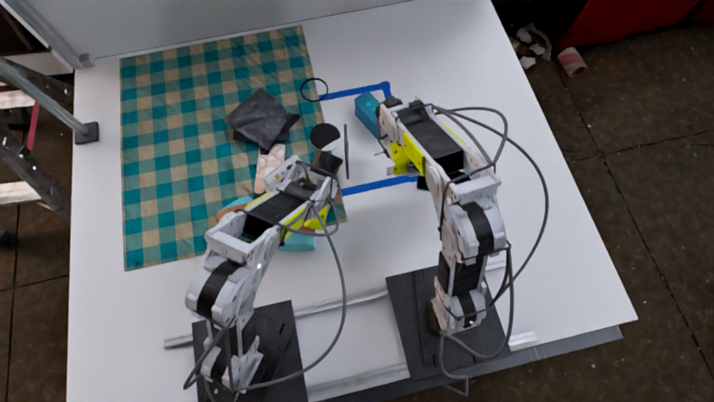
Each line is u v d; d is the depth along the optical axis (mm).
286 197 678
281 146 1043
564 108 2025
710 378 1577
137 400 842
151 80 1131
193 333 863
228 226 547
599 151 1937
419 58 1152
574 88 2067
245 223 595
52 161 1940
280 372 834
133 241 964
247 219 592
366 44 1172
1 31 1756
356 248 954
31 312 1687
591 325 888
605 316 895
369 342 879
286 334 852
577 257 943
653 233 1789
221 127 1074
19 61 1930
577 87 2069
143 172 1029
